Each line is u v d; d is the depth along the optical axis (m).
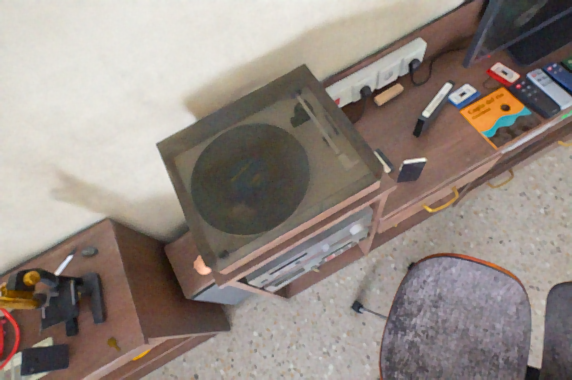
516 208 1.656
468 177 1.118
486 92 1.133
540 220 1.615
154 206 1.194
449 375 1.017
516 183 1.704
